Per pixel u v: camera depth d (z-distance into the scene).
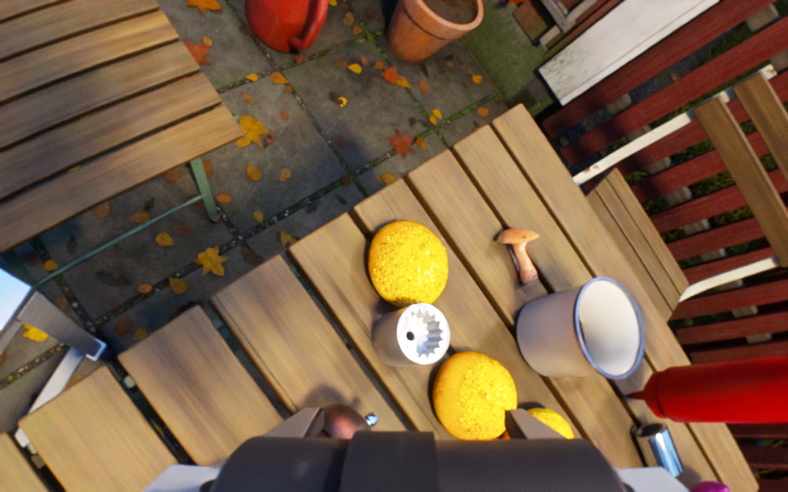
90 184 0.542
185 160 0.608
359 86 1.354
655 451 0.447
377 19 1.465
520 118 0.528
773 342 1.395
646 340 0.525
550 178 0.523
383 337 0.349
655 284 1.012
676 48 1.181
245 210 1.091
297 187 1.170
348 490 0.053
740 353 1.497
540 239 0.488
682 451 0.505
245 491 0.055
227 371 0.312
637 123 1.369
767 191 0.874
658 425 0.469
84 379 0.271
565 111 1.517
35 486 0.241
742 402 0.355
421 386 0.376
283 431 0.161
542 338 0.401
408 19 1.307
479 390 0.361
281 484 0.056
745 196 0.911
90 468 0.258
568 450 0.062
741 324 1.445
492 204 0.473
